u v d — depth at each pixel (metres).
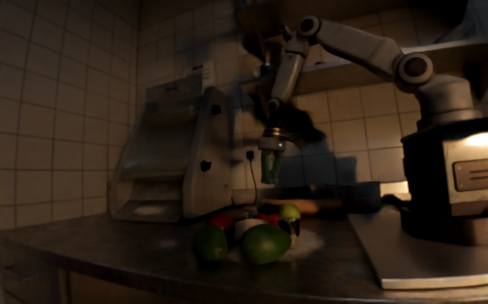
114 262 0.408
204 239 0.392
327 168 0.993
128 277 0.371
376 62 0.478
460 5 0.785
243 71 1.194
